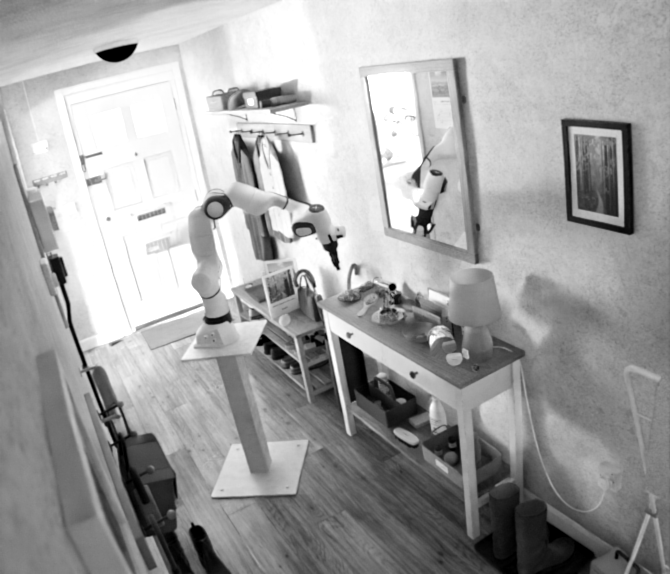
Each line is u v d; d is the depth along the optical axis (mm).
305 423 3506
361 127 2763
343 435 3335
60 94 4391
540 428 2335
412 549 2475
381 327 2646
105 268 4938
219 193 2567
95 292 4959
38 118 4369
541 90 1774
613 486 2002
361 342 2792
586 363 1998
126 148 4783
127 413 3930
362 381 3454
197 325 5105
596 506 2095
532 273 2099
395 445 2850
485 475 2496
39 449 363
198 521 2849
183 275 5324
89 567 346
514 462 2466
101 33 2634
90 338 5024
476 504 2399
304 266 3930
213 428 3609
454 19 1986
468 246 2334
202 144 5033
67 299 3061
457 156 2206
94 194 4751
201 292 2661
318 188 3371
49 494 328
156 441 1642
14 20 1633
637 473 1924
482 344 2216
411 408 3027
